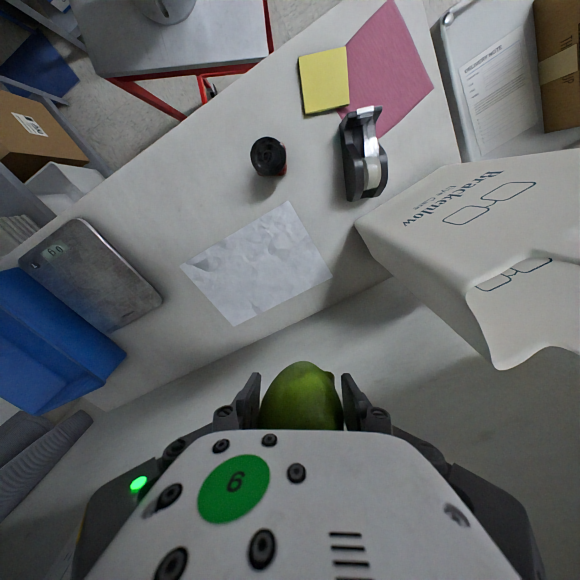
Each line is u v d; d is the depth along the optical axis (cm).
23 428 50.3
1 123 73.6
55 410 72.1
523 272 19.5
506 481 15.5
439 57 35.9
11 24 90.1
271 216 34.3
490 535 5.1
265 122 29.2
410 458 5.9
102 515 5.5
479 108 39.2
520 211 14.8
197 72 41.0
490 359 14.5
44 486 44.4
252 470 5.3
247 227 35.0
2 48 93.1
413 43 26.2
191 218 34.2
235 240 35.8
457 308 14.9
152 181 31.9
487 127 40.4
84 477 40.2
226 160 30.9
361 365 29.8
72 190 105.3
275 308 41.6
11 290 33.8
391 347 29.8
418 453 6.1
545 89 37.6
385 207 31.6
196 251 36.5
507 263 12.0
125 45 37.0
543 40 34.7
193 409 40.6
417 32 25.8
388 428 8.1
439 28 33.5
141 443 40.0
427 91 28.1
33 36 91.1
